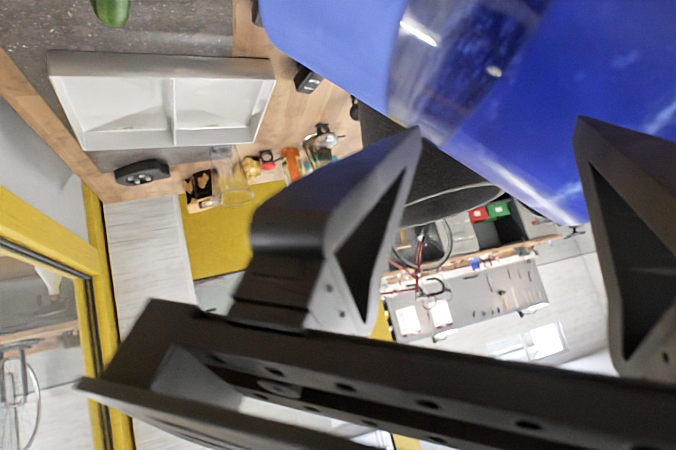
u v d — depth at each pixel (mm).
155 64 524
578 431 55
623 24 120
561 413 54
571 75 129
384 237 118
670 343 69
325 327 85
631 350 89
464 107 152
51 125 627
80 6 433
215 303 4986
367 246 118
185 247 1408
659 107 124
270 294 81
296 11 160
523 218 5755
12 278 2714
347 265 117
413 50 146
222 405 97
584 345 6182
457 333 5697
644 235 94
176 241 1257
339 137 857
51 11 430
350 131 917
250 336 77
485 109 149
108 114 625
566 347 6143
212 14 488
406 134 126
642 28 119
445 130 169
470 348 5688
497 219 6159
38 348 2865
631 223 97
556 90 133
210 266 1593
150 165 805
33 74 511
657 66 120
